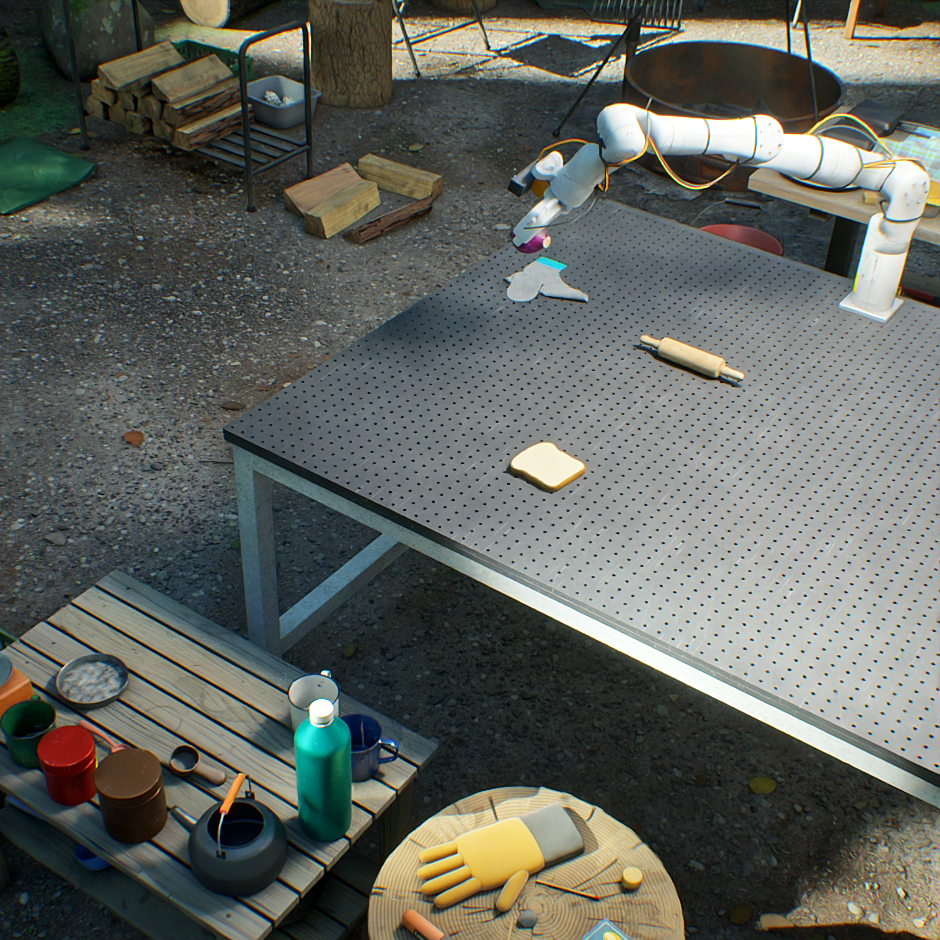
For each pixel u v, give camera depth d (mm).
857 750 1999
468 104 5862
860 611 2184
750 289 3030
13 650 2452
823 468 2495
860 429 2603
